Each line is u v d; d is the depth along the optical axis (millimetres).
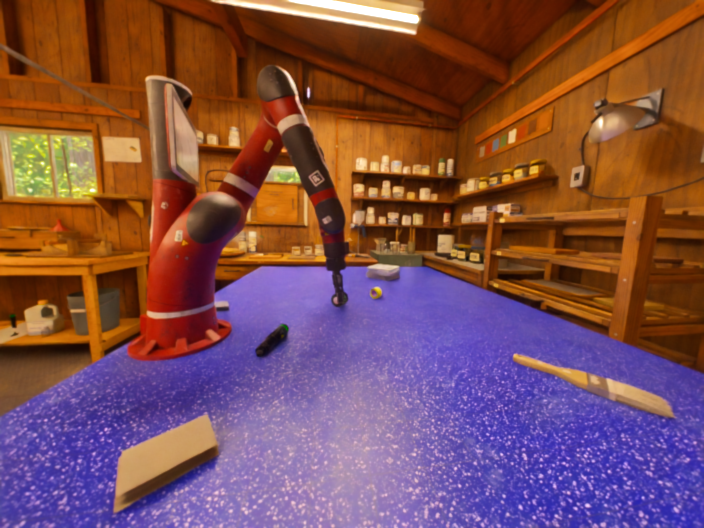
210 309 573
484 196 2036
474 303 932
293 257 1869
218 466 272
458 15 1544
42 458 273
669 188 937
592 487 259
